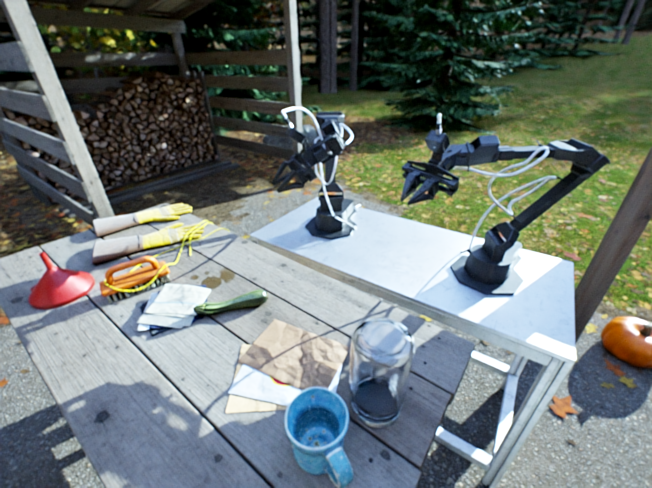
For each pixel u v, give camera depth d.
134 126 3.706
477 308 0.861
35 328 0.708
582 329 1.462
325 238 1.203
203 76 4.153
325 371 0.600
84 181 2.017
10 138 2.914
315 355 0.631
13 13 1.562
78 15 3.273
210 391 0.569
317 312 0.745
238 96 7.929
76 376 0.599
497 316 0.834
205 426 0.515
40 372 0.607
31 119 2.949
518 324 0.808
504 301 0.885
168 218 1.166
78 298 0.793
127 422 0.522
